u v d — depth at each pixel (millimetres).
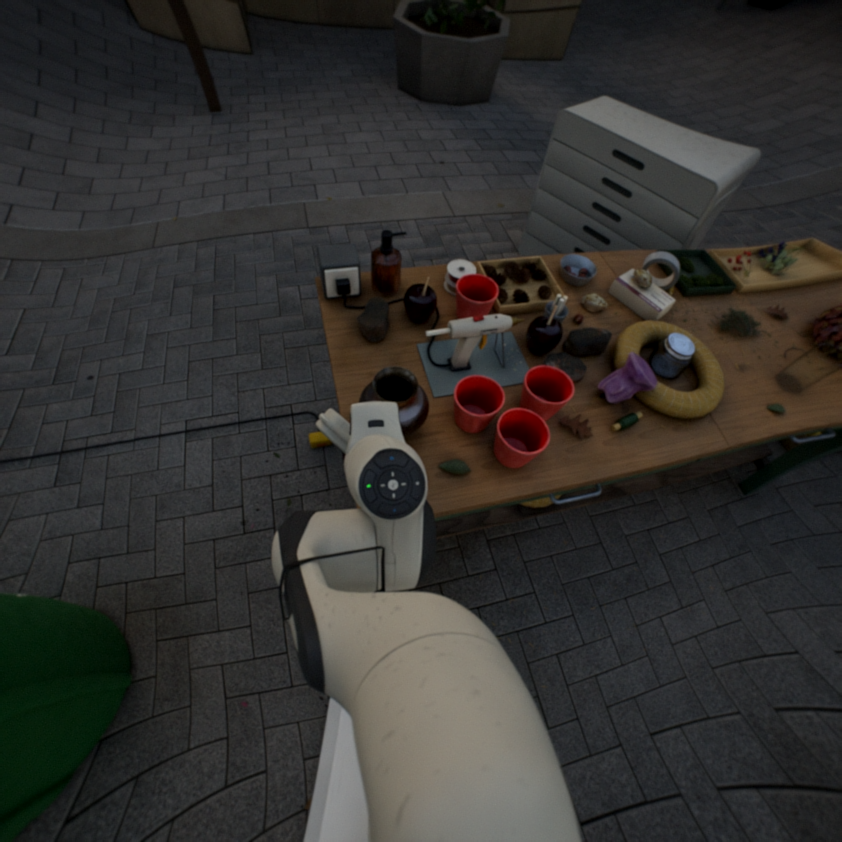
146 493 1667
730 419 1072
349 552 446
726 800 1309
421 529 492
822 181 3540
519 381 1077
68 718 1099
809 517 1835
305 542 459
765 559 1709
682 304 1302
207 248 2482
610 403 1066
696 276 1357
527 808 172
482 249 2663
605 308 1232
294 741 1271
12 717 973
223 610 1467
